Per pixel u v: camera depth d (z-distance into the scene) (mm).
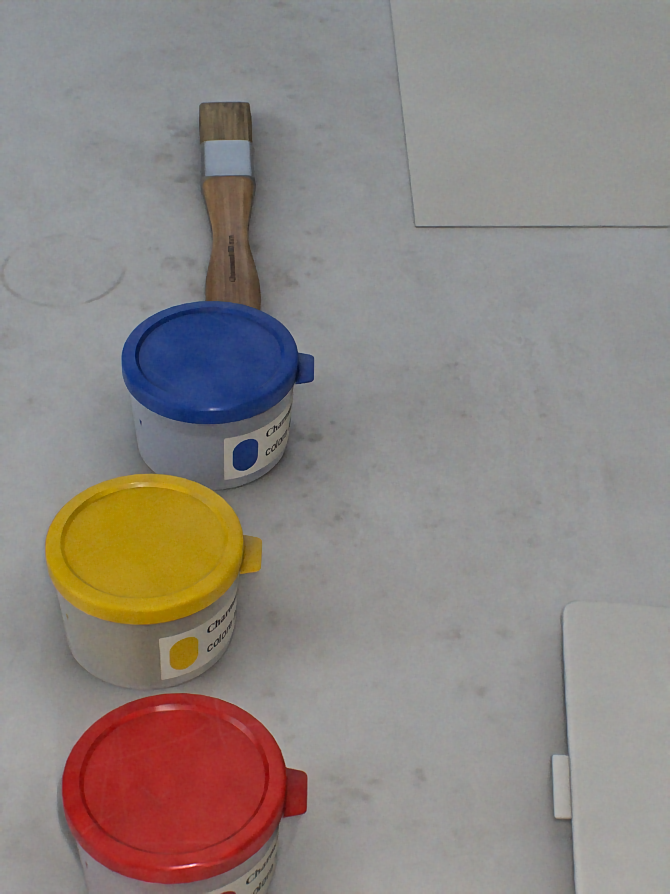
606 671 751
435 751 743
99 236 1002
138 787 662
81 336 937
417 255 996
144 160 1059
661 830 694
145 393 823
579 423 895
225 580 740
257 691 765
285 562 821
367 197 1036
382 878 697
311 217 1020
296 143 1076
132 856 638
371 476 864
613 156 1070
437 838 712
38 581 809
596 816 697
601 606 778
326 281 976
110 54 1146
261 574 815
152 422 835
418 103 1109
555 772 714
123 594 732
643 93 1123
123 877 647
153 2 1197
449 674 774
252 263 968
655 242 1009
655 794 706
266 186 1042
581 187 1046
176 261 987
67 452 872
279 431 851
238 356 845
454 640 788
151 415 832
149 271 980
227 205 1004
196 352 847
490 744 747
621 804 702
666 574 820
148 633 737
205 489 777
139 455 871
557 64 1147
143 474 783
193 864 636
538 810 723
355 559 823
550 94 1120
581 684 745
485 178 1050
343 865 701
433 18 1187
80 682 766
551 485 862
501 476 866
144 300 961
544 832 715
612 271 989
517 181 1049
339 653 781
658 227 1020
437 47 1159
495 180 1049
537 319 956
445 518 844
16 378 911
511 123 1095
